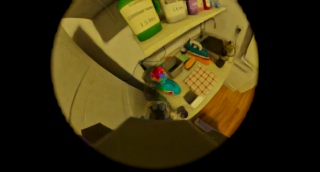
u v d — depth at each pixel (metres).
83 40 0.229
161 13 0.380
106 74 0.232
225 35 0.417
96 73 0.176
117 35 0.350
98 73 0.187
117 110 0.162
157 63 0.666
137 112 0.245
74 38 0.174
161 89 0.344
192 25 0.185
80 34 0.195
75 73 0.086
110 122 0.104
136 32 0.195
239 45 0.275
